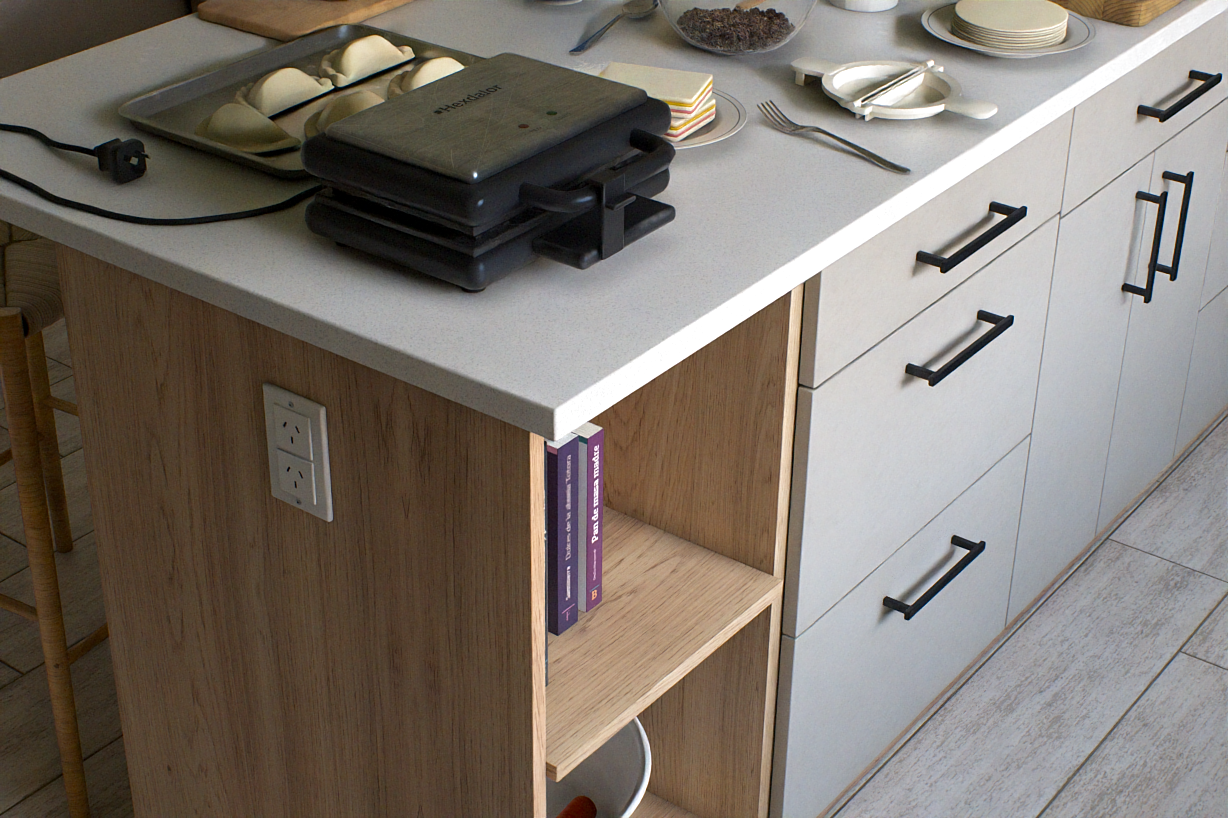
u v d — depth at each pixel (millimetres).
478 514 1694
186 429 1906
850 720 2302
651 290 1741
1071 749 2614
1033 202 2265
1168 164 2595
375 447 1743
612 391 1616
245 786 2100
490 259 1704
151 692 2141
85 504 3098
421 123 1764
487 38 2304
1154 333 2763
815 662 2169
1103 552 3018
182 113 2084
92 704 2668
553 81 1859
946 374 2115
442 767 1871
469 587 1740
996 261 2231
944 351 2191
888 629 2310
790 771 2207
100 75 2185
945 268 2029
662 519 2131
